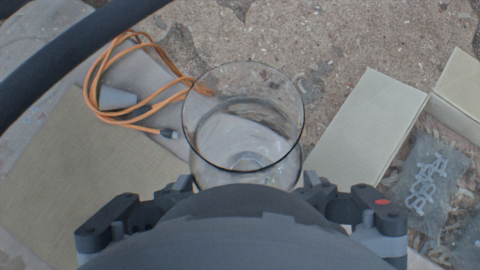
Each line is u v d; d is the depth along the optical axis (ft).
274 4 4.829
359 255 0.251
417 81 4.998
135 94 1.890
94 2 4.290
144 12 0.213
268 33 4.713
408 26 5.176
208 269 0.176
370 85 2.649
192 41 4.467
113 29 0.198
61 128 1.739
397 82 2.638
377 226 0.638
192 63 4.394
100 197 1.706
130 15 0.205
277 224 0.270
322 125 4.573
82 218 1.657
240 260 0.192
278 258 0.202
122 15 0.202
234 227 0.245
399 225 0.614
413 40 5.139
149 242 0.220
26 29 1.821
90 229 0.504
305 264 0.202
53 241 1.591
